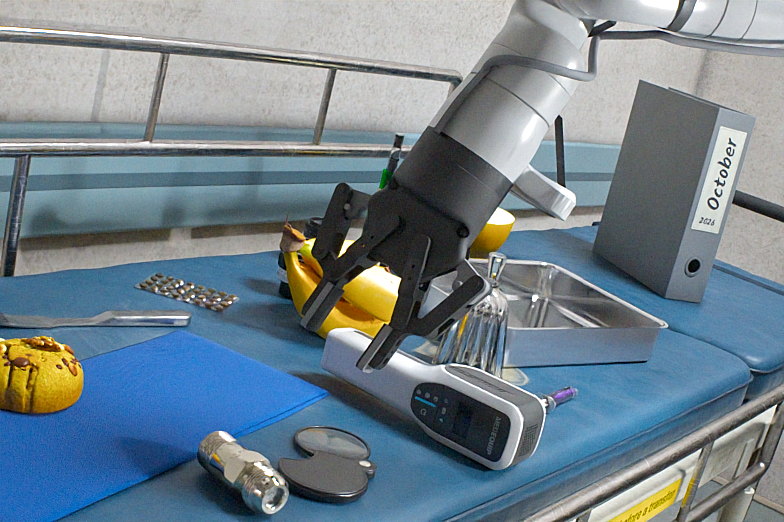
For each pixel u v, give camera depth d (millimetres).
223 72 1502
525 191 777
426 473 912
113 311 1065
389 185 788
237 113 1553
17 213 1182
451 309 756
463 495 905
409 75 1645
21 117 1267
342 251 1190
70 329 1025
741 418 1262
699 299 1738
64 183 1328
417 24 1797
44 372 830
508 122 745
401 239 776
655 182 1774
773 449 1473
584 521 971
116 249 1466
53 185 1316
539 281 1524
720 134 1644
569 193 769
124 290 1168
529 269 1507
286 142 1500
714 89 2757
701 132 1667
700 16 771
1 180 1251
